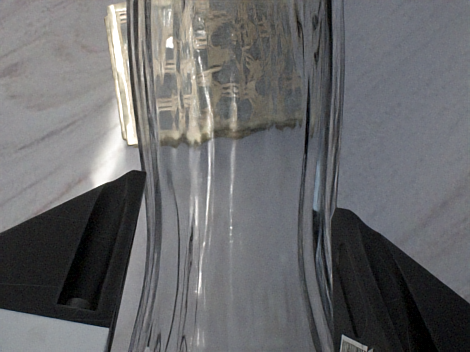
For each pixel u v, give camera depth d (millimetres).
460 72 339
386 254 143
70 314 104
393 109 343
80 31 373
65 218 131
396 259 140
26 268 113
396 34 346
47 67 374
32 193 369
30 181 370
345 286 142
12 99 376
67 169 367
